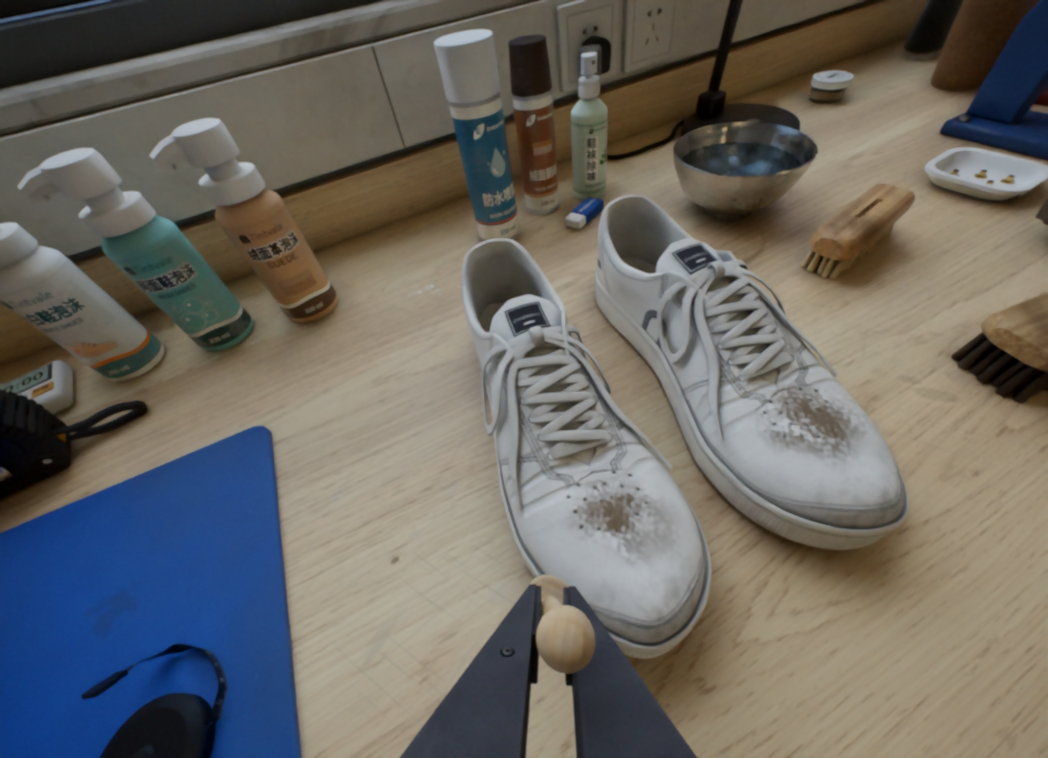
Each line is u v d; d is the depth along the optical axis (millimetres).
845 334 341
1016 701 190
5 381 432
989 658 201
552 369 246
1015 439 268
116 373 398
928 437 276
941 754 182
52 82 376
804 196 481
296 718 216
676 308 281
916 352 321
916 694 196
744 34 628
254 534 283
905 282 372
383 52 438
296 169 467
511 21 475
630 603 189
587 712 90
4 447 313
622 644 191
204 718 211
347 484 305
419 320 417
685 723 198
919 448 272
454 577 254
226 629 246
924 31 687
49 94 361
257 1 433
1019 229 400
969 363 301
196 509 301
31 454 327
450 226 532
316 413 353
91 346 374
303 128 447
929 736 186
